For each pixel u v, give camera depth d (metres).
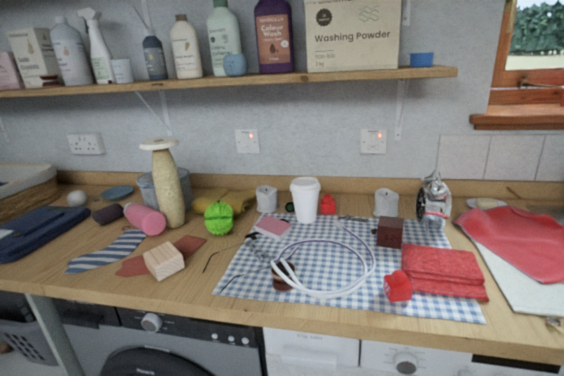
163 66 0.984
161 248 0.761
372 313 0.601
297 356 0.671
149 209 0.913
